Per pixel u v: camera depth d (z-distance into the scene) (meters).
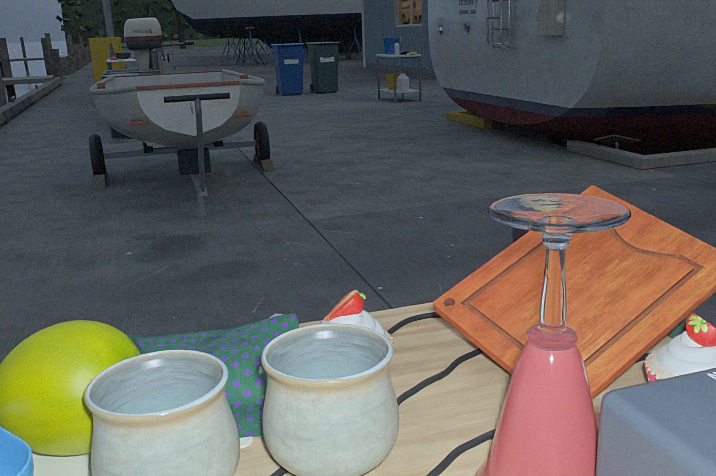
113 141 7.867
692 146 6.280
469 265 3.386
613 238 0.616
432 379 0.570
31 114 11.077
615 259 0.598
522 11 6.122
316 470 0.422
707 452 0.310
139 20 8.814
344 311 0.550
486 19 6.755
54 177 5.947
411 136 7.390
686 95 5.447
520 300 0.588
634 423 0.342
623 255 0.600
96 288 3.274
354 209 4.514
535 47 5.996
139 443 0.391
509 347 0.557
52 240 4.084
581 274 0.594
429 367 0.599
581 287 0.584
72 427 0.444
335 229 4.082
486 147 6.565
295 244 3.826
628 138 6.063
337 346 0.484
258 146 6.042
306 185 5.263
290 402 0.420
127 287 3.271
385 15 18.199
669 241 0.600
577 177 5.175
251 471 0.467
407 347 0.638
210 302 3.049
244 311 2.936
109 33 11.477
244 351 0.580
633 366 0.587
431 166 5.786
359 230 4.042
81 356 0.448
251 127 8.571
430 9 7.972
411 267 3.390
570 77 5.568
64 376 0.440
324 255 3.621
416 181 5.252
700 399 0.352
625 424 0.347
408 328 0.678
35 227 4.382
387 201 4.687
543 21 5.678
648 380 0.514
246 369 0.562
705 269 0.571
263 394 0.551
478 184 5.076
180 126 4.208
